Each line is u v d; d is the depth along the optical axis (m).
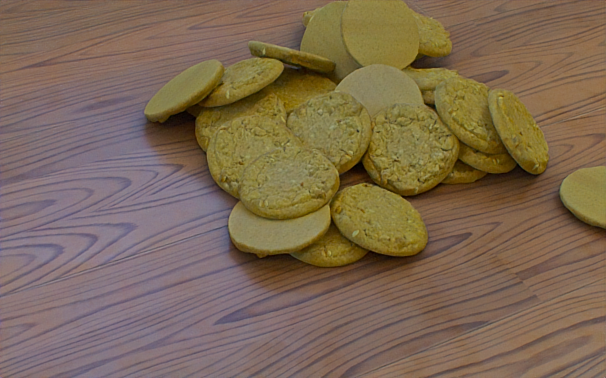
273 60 1.062
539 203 1.014
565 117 1.123
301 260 0.933
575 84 1.172
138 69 1.139
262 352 0.852
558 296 0.921
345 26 1.081
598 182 1.024
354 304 0.898
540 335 0.885
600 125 1.116
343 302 0.899
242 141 1.008
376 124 1.024
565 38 1.243
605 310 0.912
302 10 1.253
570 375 0.854
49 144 1.034
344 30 1.080
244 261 0.929
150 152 1.034
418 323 0.887
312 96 1.083
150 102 1.079
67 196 0.978
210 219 0.967
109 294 0.889
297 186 0.950
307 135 1.029
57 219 0.954
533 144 1.037
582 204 0.997
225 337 0.861
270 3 1.260
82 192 0.984
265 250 0.911
